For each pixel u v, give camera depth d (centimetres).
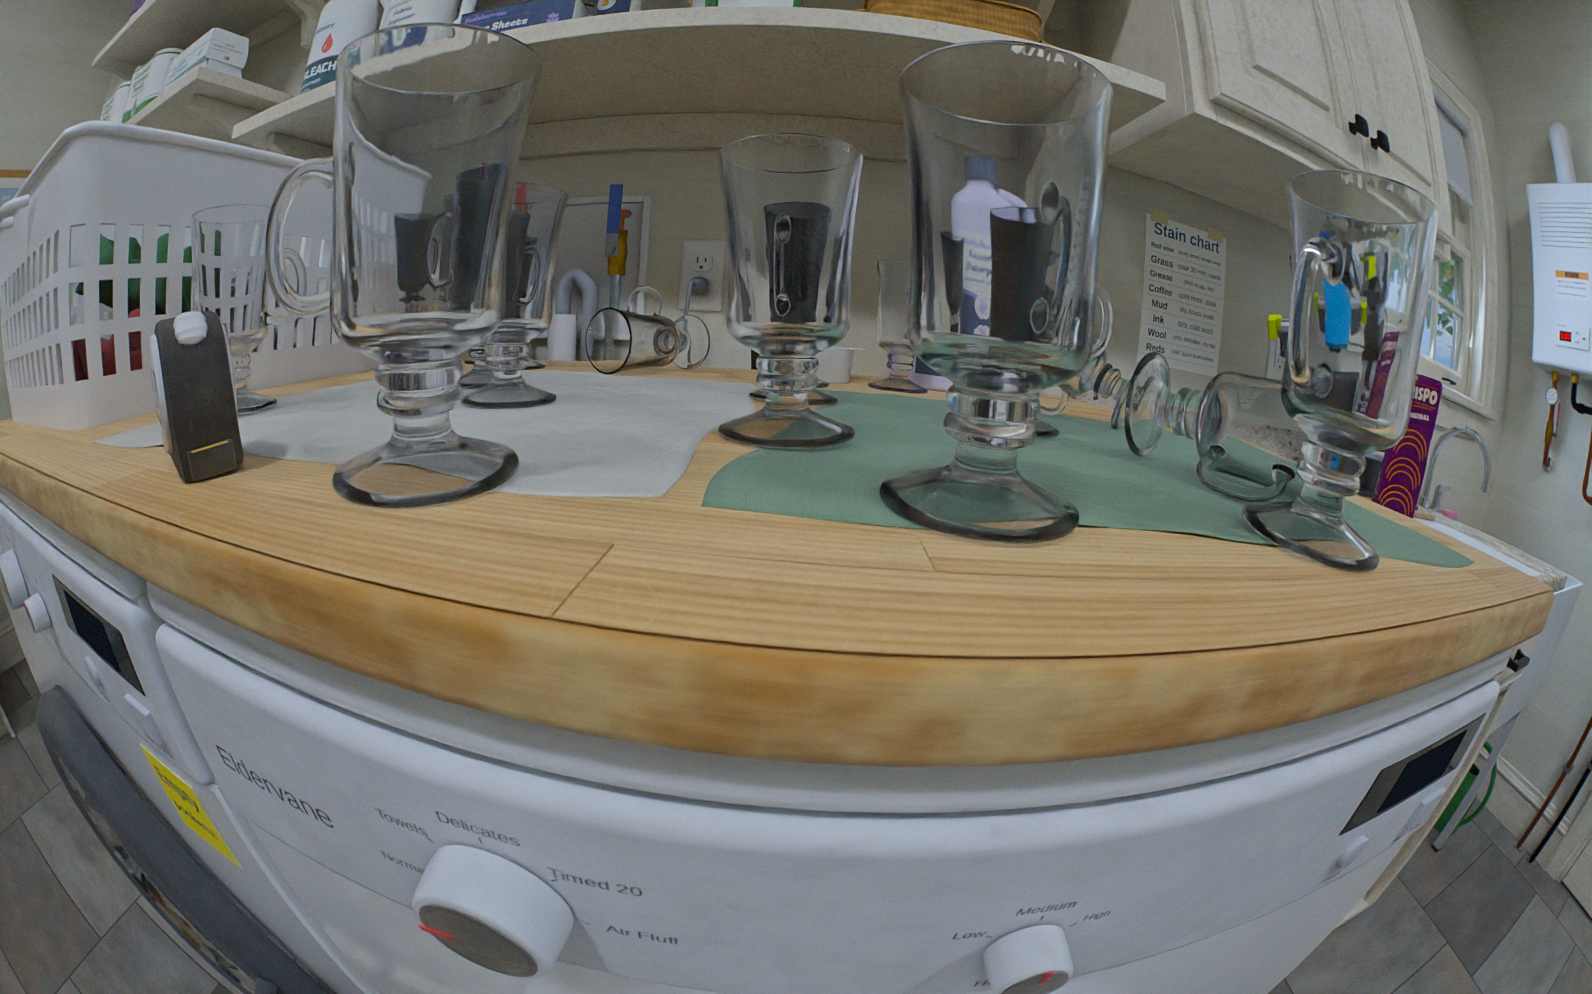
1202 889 12.2
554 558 12.8
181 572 10.9
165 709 14.3
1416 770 10.9
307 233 44.0
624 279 85.7
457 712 11.9
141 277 24.3
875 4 53.0
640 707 10.3
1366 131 37.1
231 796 14.7
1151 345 82.8
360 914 16.8
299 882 17.0
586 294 81.7
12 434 16.8
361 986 21.8
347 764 12.4
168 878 16.8
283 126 55.8
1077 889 11.9
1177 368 83.3
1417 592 11.1
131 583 13.3
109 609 13.1
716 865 12.0
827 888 12.0
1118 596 12.4
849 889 12.0
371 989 22.6
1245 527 18.4
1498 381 70.3
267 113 52.0
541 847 12.3
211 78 47.5
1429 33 44.9
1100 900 12.1
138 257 30.4
